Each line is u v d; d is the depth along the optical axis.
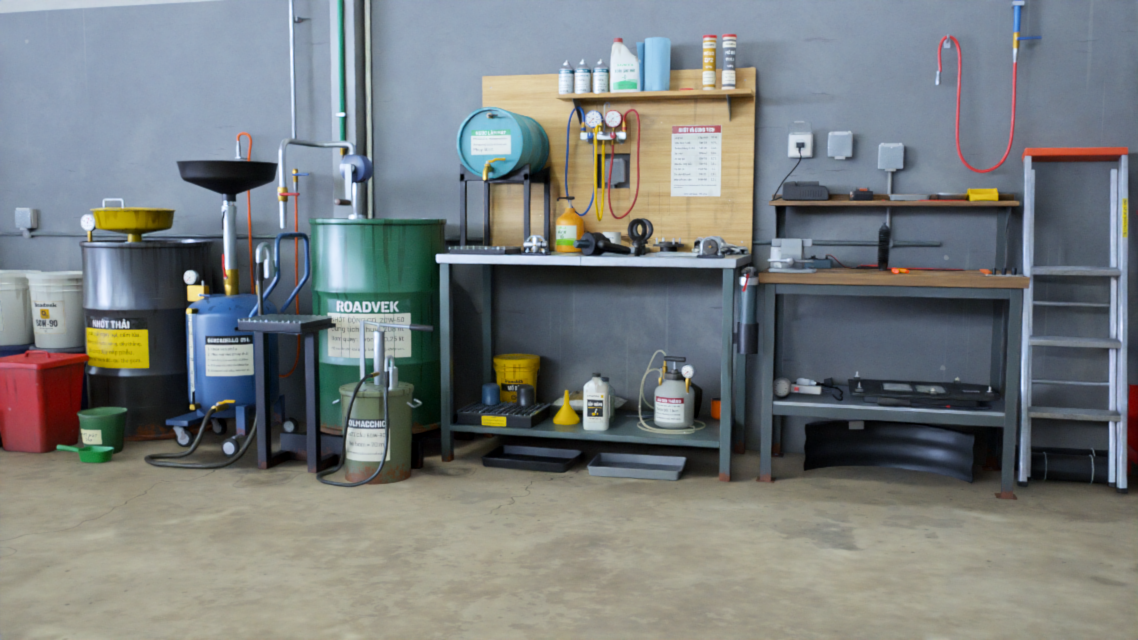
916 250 4.247
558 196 4.582
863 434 4.220
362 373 4.024
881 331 4.314
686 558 3.078
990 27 4.095
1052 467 3.943
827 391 3.958
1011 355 3.702
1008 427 3.728
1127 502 3.709
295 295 4.581
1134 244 4.034
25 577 2.890
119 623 2.568
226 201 4.461
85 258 4.627
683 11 4.400
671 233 4.466
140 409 4.619
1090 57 4.012
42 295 5.002
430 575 2.922
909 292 3.777
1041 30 4.048
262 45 4.930
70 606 2.678
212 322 4.354
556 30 4.552
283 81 4.919
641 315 4.574
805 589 2.826
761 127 4.362
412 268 4.215
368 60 4.772
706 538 3.270
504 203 4.650
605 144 4.504
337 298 4.192
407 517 3.482
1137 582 2.893
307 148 4.920
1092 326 4.101
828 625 2.577
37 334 5.053
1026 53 4.070
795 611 2.668
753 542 3.232
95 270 4.585
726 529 3.365
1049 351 4.151
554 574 2.935
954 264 4.214
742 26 4.343
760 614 2.647
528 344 4.724
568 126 4.479
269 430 4.138
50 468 4.128
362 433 3.883
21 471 4.078
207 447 4.514
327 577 2.901
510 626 2.561
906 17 4.172
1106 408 4.117
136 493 3.765
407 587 2.826
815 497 3.755
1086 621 2.611
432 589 2.812
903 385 4.057
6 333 5.122
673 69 4.435
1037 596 2.782
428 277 4.281
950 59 4.144
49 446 4.404
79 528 3.342
